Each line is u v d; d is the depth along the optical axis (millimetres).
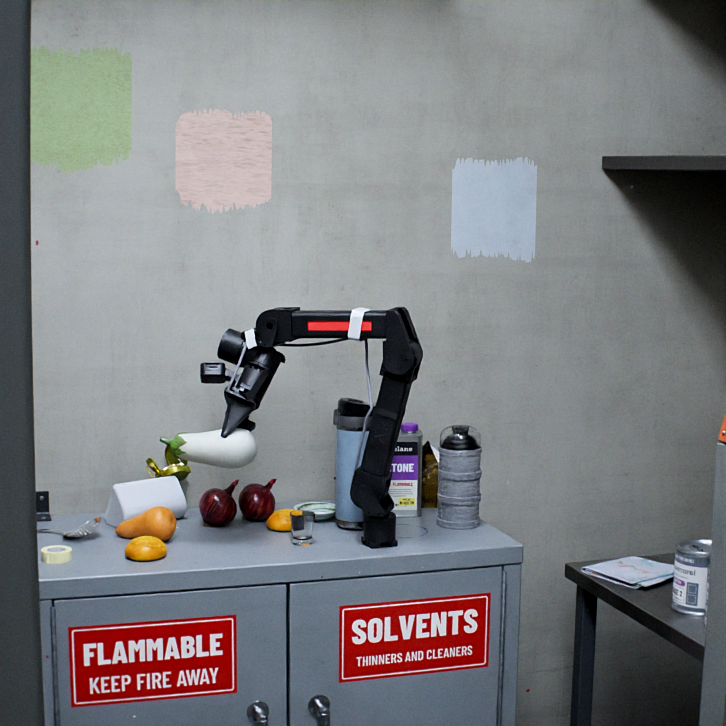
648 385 3181
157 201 2765
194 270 2807
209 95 2771
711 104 3142
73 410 2764
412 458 2799
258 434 2895
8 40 315
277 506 2886
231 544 2580
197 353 2831
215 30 2757
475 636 2604
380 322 2520
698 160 2680
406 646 2560
